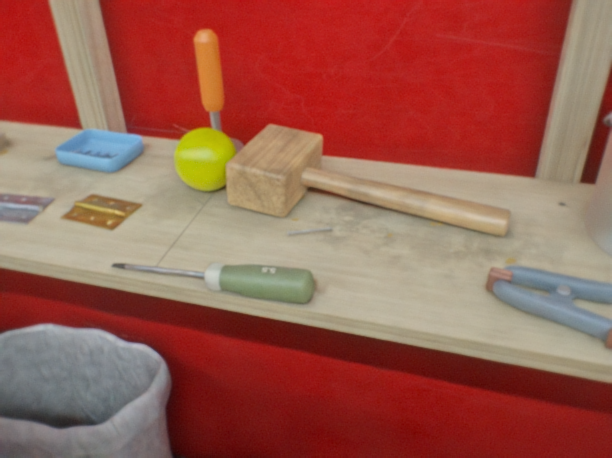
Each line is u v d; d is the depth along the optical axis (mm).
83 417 1376
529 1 655
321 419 1176
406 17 704
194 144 680
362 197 657
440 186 711
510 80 707
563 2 645
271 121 838
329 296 552
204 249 623
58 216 690
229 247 624
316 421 1184
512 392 981
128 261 611
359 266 588
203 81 729
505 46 688
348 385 1096
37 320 1289
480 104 734
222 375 1196
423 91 747
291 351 1092
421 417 1083
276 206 657
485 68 709
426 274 573
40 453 1056
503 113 732
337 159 781
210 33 703
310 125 823
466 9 679
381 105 775
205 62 714
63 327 1198
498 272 540
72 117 946
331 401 1136
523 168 763
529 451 1045
